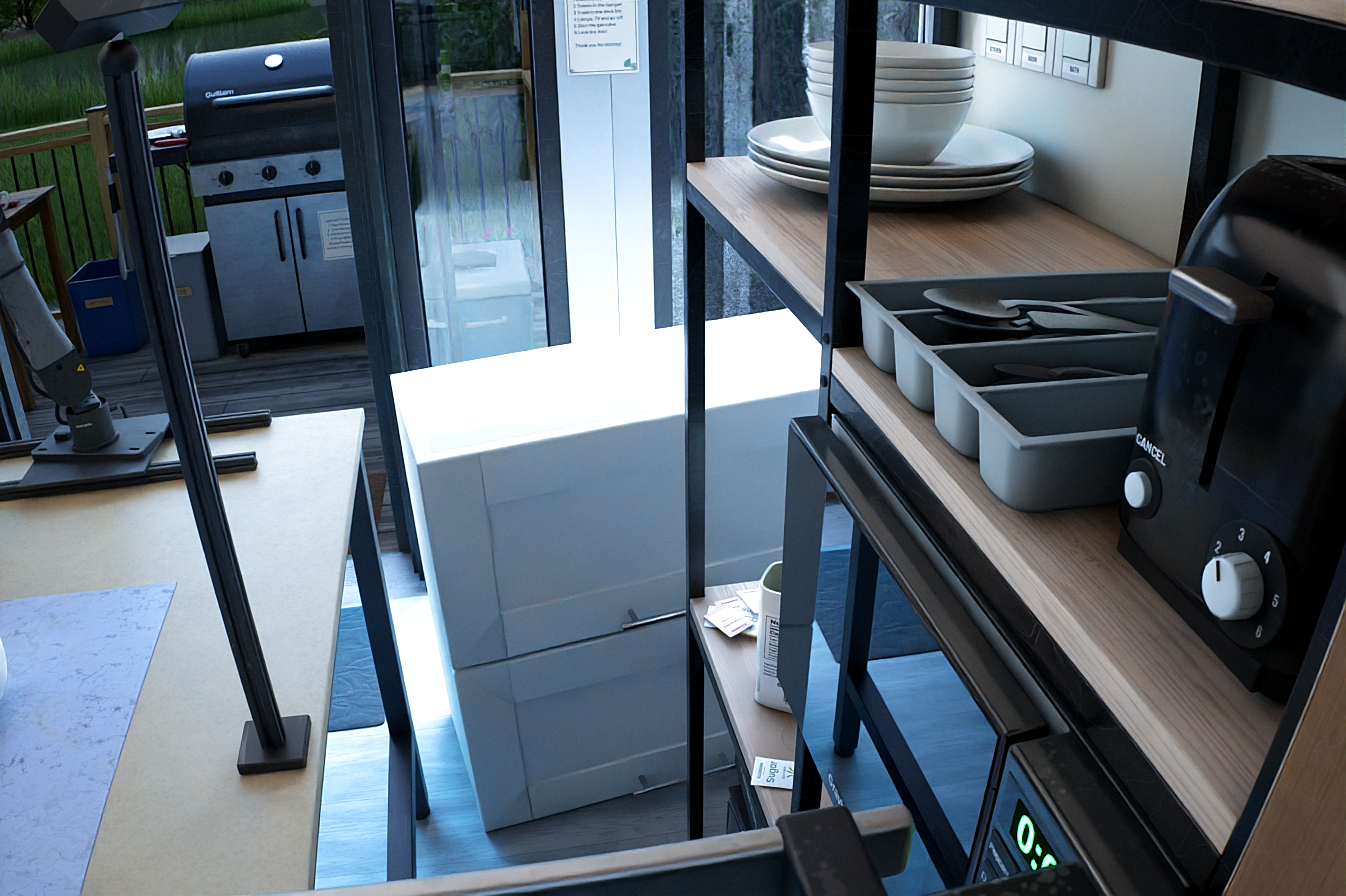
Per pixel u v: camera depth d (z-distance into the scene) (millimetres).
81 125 3798
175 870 746
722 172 1006
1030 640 445
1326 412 304
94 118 3807
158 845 767
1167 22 297
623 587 1666
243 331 3780
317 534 1188
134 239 639
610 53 2024
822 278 701
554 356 1772
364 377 3676
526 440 1496
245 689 824
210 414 3434
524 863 1755
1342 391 298
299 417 1475
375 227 2046
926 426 567
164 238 657
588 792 1853
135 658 977
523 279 3453
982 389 499
